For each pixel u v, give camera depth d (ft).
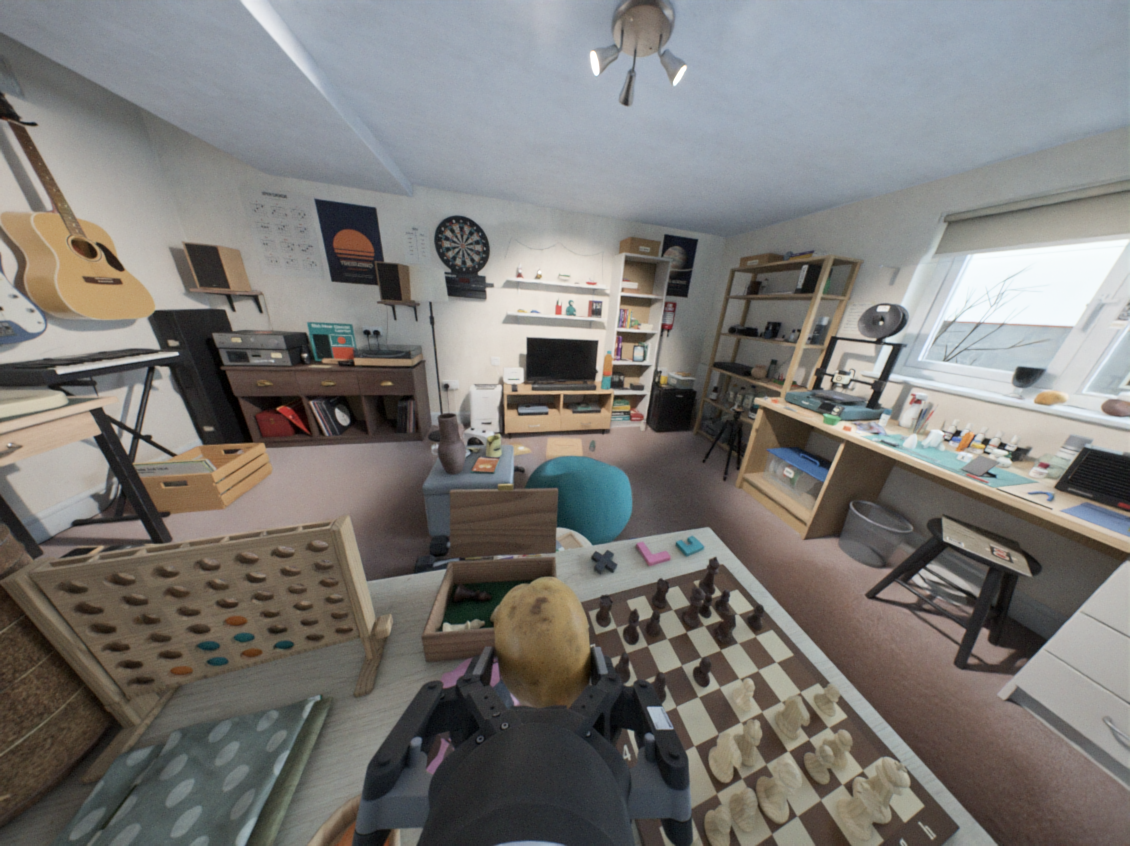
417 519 5.617
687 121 4.250
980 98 3.442
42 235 4.337
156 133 6.140
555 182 6.719
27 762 0.940
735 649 1.574
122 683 1.097
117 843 0.907
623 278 9.447
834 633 4.118
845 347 6.728
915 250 5.556
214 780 1.034
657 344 9.932
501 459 5.769
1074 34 2.652
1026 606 4.418
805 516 5.863
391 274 7.402
